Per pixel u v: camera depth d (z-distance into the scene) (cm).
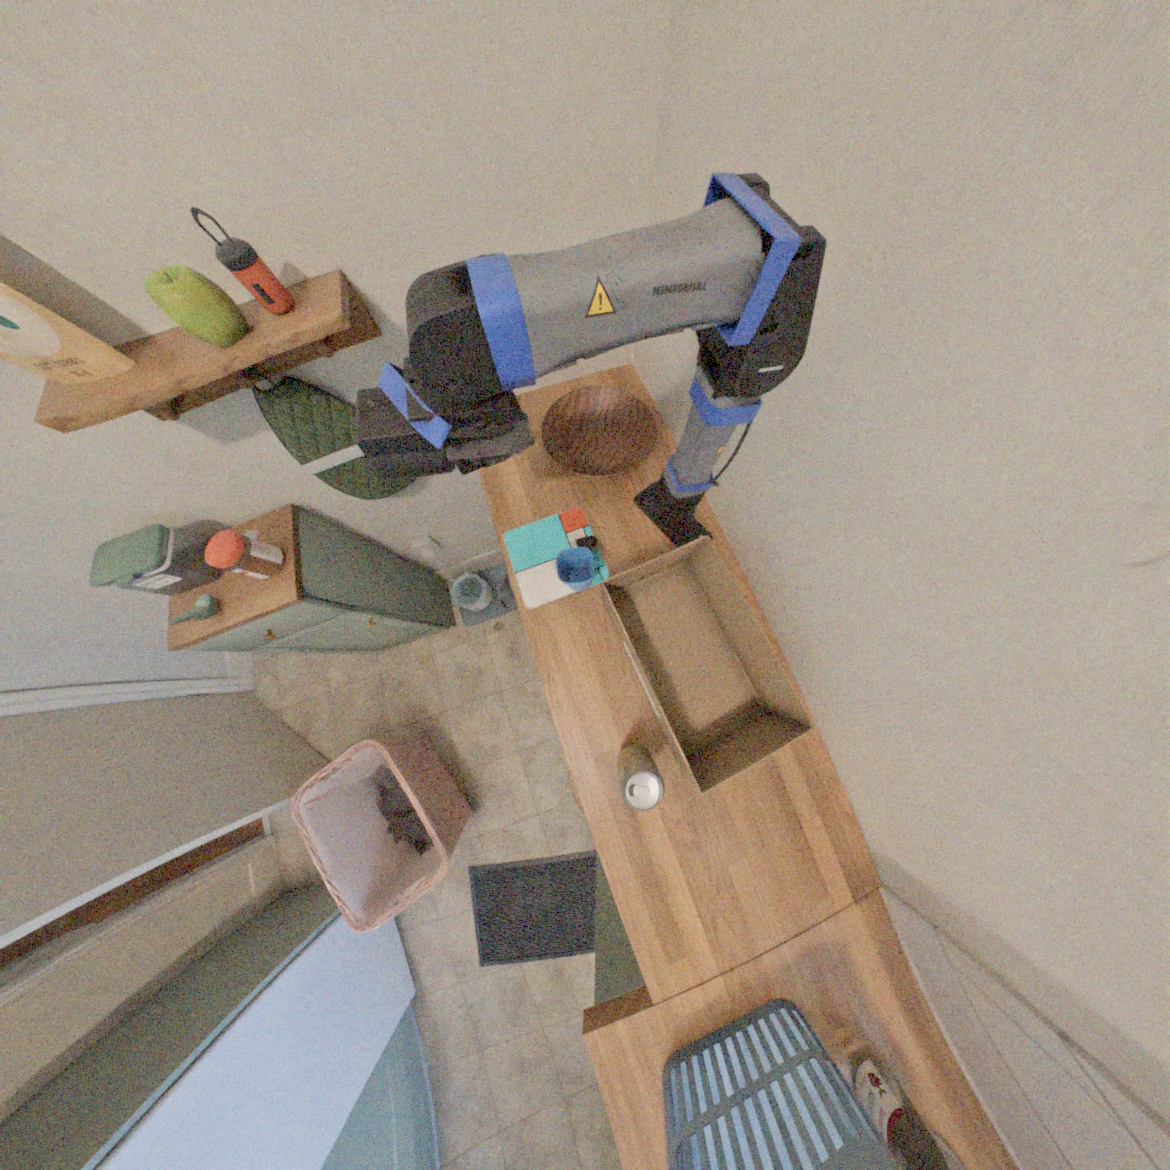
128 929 74.2
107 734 77.7
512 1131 91.9
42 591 60.8
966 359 17.9
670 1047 37.3
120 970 72.6
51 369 29.3
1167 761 15.0
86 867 55.9
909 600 28.4
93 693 82.2
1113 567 14.6
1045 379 14.8
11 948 105.7
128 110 23.0
